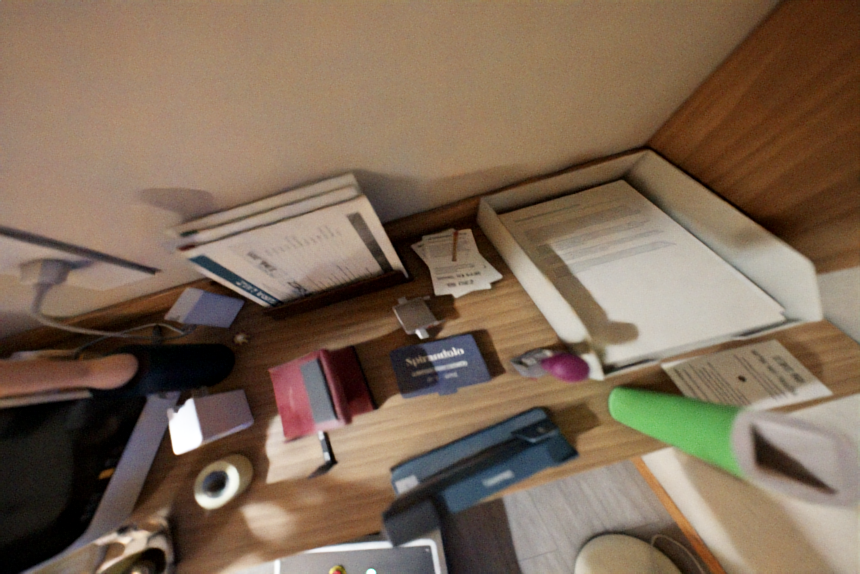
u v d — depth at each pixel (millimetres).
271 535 237
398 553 603
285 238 225
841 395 224
